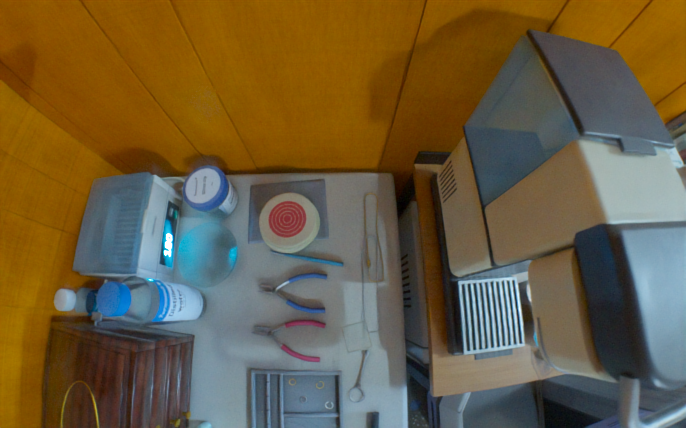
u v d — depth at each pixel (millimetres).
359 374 391
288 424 358
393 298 435
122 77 278
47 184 330
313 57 281
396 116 381
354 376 390
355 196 500
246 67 290
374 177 515
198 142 431
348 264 456
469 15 222
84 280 403
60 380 237
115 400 235
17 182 276
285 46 265
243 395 377
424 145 452
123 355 255
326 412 366
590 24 205
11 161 264
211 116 370
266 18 231
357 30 248
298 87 326
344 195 501
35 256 305
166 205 436
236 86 318
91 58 241
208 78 301
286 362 398
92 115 334
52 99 287
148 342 285
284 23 238
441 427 781
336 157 493
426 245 406
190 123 381
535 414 729
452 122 389
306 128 409
